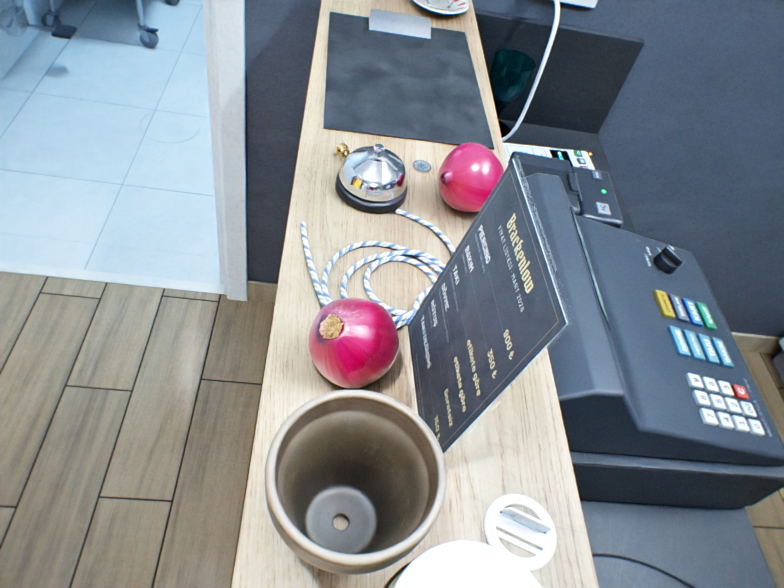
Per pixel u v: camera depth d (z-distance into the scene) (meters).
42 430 1.447
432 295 0.521
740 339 1.983
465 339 0.445
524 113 1.158
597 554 0.704
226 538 1.361
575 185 0.963
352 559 0.334
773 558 1.561
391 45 0.924
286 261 0.602
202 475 1.444
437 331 0.497
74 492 1.368
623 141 1.391
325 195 0.677
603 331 0.622
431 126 0.798
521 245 0.390
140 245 1.874
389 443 0.420
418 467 0.403
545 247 0.703
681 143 1.396
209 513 1.390
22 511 1.324
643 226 1.600
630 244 0.849
